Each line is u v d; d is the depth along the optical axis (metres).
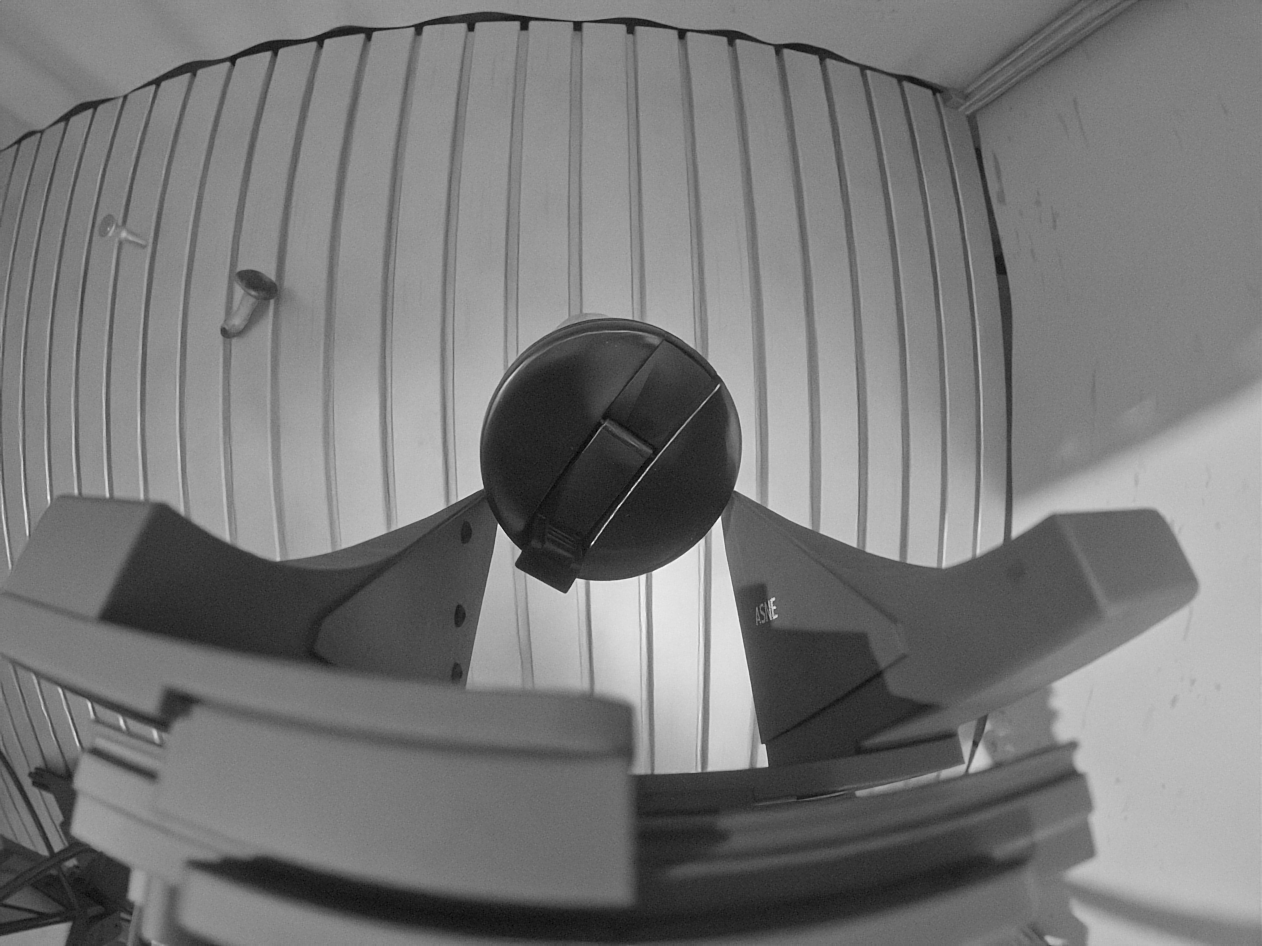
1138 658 0.281
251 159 0.325
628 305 0.371
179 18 0.230
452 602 0.107
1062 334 0.365
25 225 0.267
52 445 0.294
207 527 0.328
